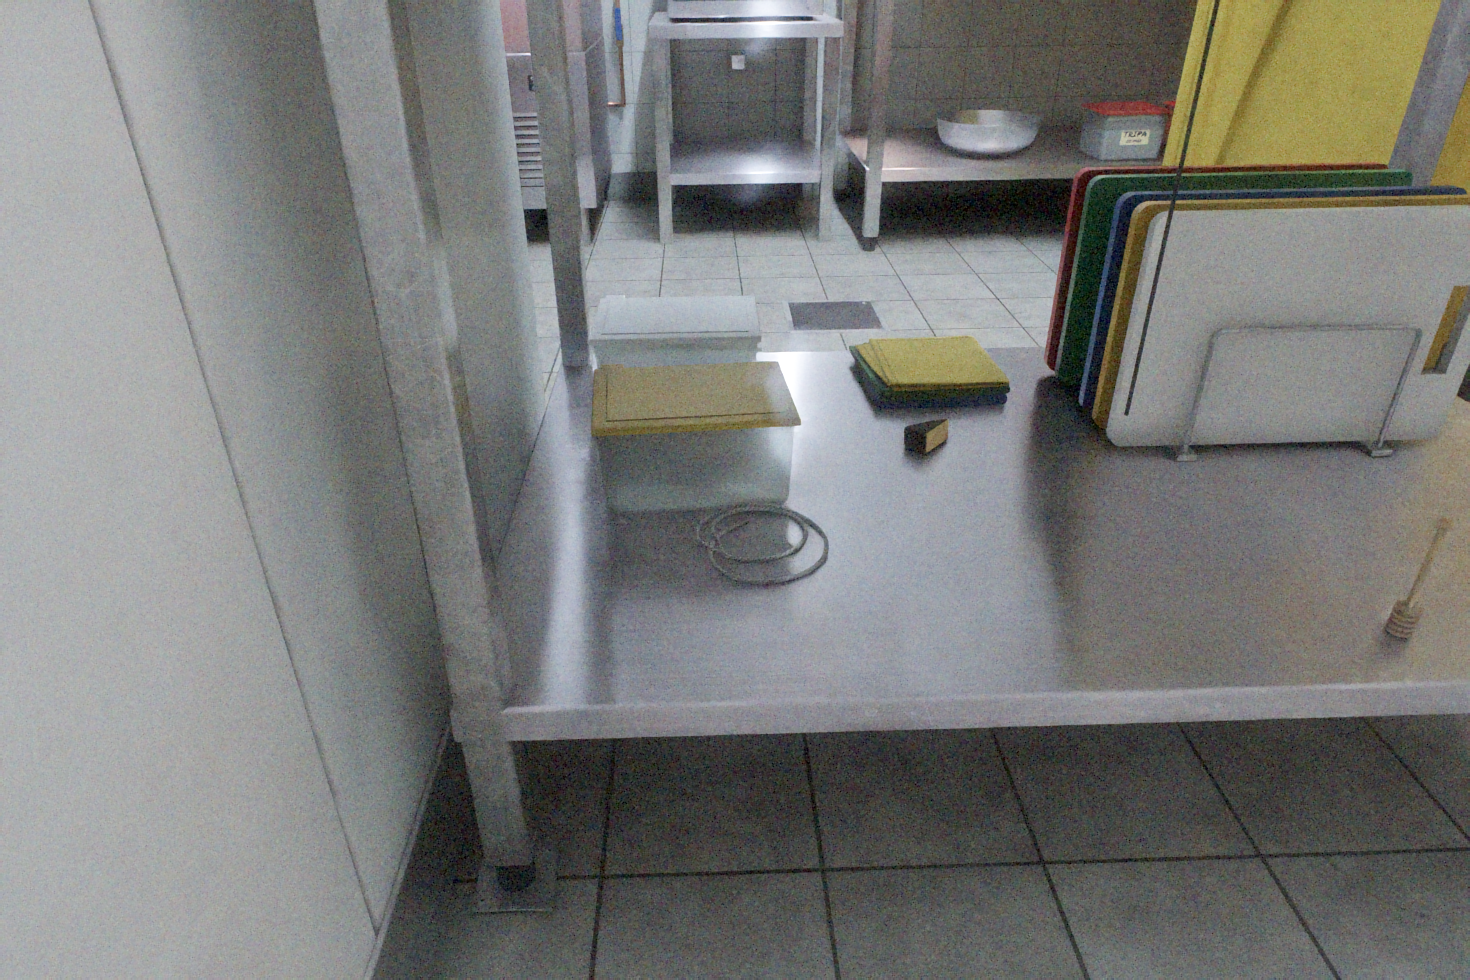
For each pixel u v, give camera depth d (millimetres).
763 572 889
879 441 1122
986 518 968
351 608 643
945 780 954
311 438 585
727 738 1008
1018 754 984
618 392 990
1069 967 778
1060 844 885
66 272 363
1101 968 777
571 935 808
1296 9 1575
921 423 1102
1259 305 1007
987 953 789
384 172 532
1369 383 1056
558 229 1242
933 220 2913
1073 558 903
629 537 944
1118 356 1080
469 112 1010
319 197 606
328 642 603
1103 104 2596
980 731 1014
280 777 531
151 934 406
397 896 704
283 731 537
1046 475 1046
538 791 947
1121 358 1047
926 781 953
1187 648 786
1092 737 1004
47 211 353
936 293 2299
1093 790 941
